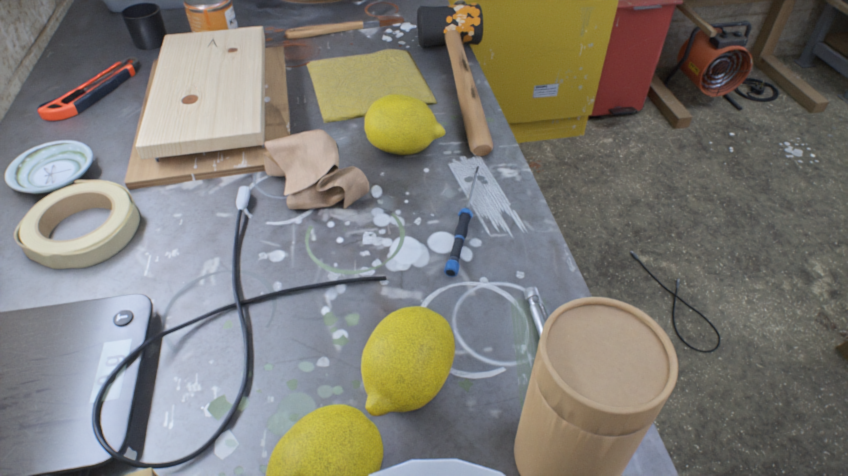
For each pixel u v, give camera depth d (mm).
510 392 504
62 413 471
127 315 538
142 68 902
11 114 812
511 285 588
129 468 457
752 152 2160
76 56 930
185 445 470
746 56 2237
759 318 1620
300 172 653
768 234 1854
